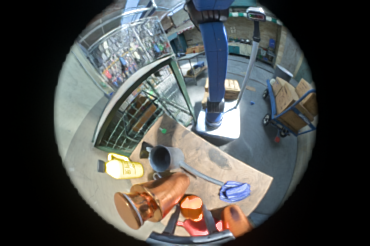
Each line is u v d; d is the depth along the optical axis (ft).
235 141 2.574
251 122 2.668
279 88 1.130
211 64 0.703
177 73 1.410
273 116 1.344
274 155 1.174
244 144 2.318
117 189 0.321
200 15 0.194
